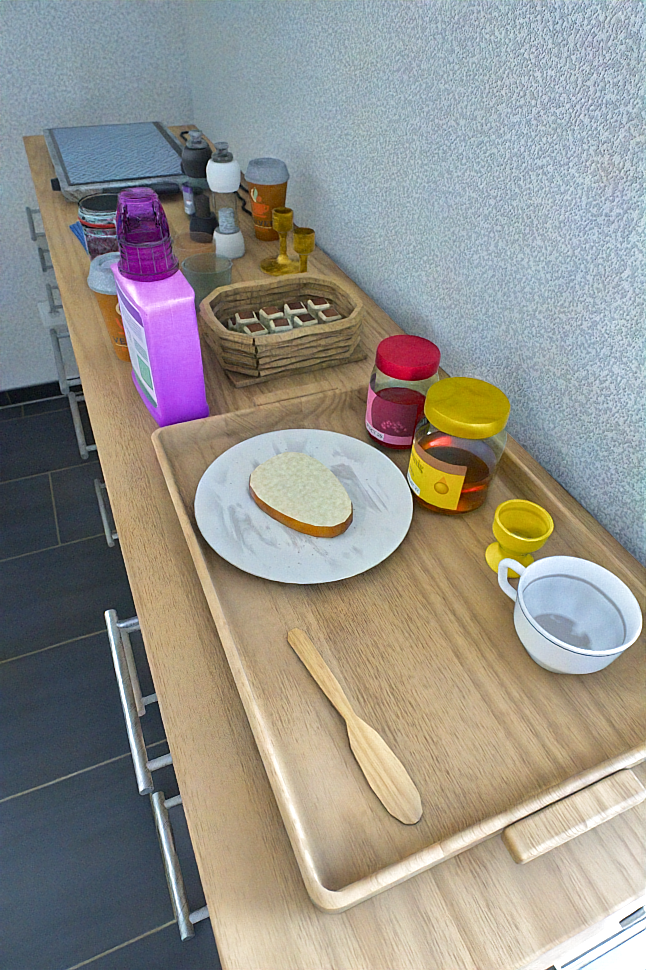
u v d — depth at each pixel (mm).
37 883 1052
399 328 884
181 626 507
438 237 768
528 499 611
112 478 635
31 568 1549
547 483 649
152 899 1040
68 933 1003
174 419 689
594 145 523
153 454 665
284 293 859
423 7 687
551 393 647
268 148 1241
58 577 1531
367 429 673
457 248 737
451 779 417
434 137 726
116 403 731
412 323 879
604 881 381
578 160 543
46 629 1420
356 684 466
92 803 1148
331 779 415
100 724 1260
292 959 348
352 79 869
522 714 452
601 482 612
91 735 1242
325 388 705
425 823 396
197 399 688
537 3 542
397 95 776
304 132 1062
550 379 643
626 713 455
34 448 1889
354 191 945
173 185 1225
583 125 529
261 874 378
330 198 1030
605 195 525
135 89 1623
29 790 1162
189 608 520
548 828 370
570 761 428
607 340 561
